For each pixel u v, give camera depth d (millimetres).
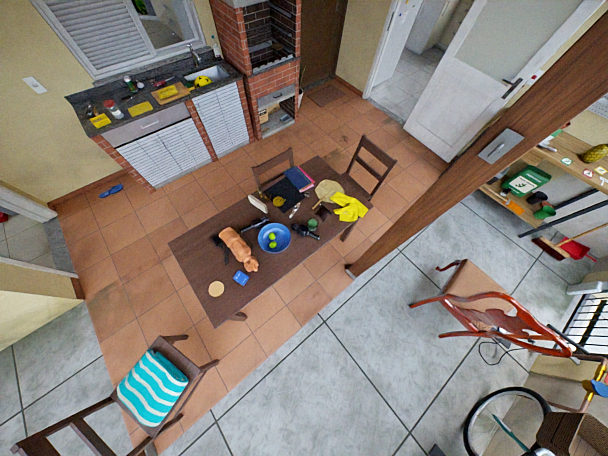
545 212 2189
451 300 1662
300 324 1954
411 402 1711
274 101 2699
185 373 1393
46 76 1731
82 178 2432
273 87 2541
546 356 1822
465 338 1936
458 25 3984
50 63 1696
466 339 1933
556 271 2254
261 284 1378
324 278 2153
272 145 3005
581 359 1630
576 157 1854
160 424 1274
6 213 2334
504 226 2492
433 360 1849
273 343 1876
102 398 1671
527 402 1652
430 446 1593
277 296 2061
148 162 2271
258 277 1399
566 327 1935
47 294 1702
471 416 1650
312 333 1923
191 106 2134
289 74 2550
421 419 1664
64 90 1850
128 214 2436
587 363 1559
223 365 1792
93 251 2221
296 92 2819
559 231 2474
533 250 2359
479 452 1584
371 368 1810
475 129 2463
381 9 2647
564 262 2303
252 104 2529
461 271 1750
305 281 2134
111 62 1929
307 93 3595
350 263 2234
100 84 1942
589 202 2149
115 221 2391
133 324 1916
